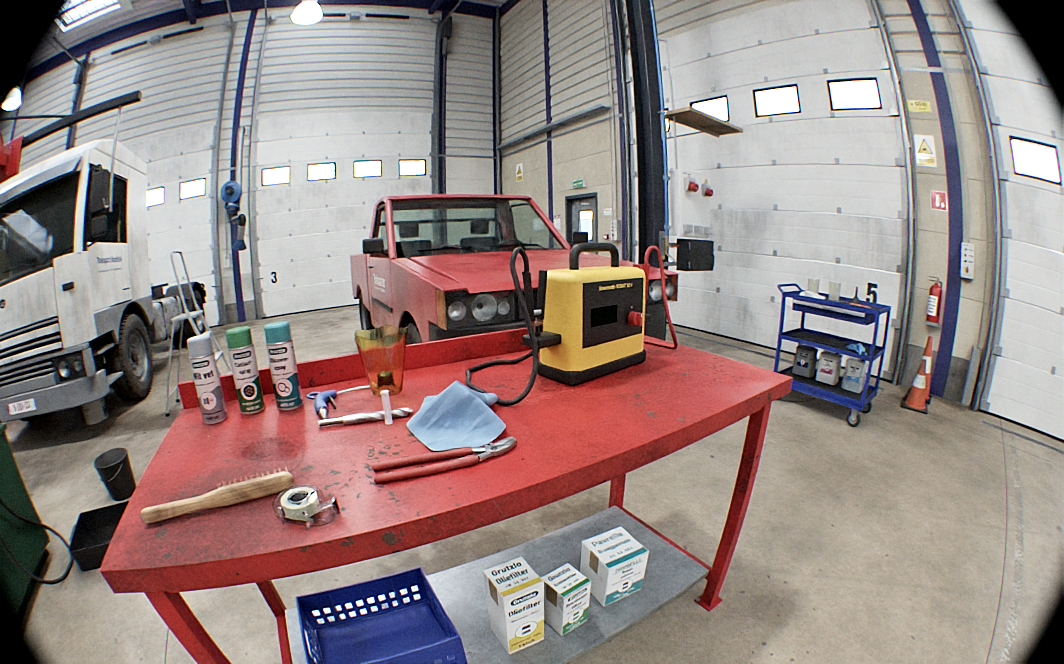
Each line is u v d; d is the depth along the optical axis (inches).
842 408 109.61
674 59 187.58
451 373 43.43
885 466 74.06
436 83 332.12
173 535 15.20
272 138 272.33
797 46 124.12
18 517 23.68
